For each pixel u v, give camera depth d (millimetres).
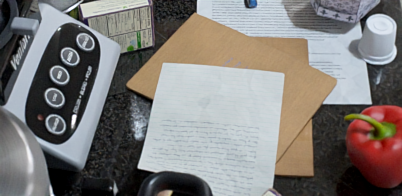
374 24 1061
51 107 910
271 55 1076
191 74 1056
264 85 1039
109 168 968
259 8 1150
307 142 983
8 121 755
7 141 736
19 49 909
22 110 891
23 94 903
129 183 953
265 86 1038
